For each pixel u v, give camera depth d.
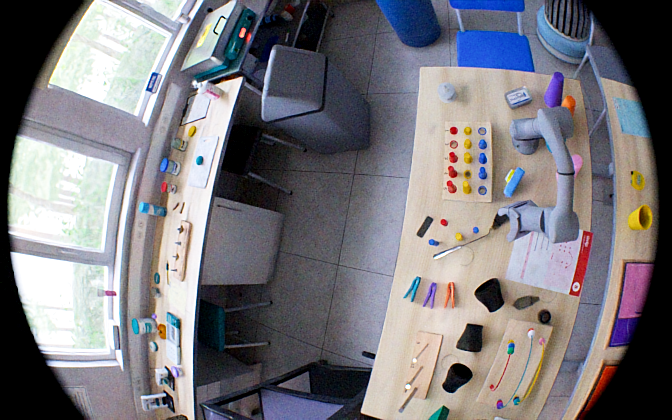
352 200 1.976
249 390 1.201
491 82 0.937
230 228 1.690
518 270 0.813
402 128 1.884
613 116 0.619
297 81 1.388
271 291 2.175
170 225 1.667
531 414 0.654
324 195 2.084
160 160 1.754
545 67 1.424
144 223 1.652
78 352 1.222
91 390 1.166
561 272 0.732
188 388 1.419
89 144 1.314
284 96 1.355
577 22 0.959
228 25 1.529
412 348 0.937
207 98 1.693
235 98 1.547
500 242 0.860
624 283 0.527
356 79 2.118
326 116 1.519
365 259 1.867
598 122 1.045
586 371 0.551
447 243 0.948
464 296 0.889
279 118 1.556
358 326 1.810
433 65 1.835
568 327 0.676
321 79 1.439
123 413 1.364
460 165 0.939
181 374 1.445
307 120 1.576
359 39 2.173
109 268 1.521
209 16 1.666
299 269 2.086
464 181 0.855
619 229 0.588
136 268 1.611
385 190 1.877
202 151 1.594
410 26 1.663
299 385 1.931
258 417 1.984
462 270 0.908
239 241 1.763
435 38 1.806
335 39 2.294
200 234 1.494
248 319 2.246
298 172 2.225
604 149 1.181
